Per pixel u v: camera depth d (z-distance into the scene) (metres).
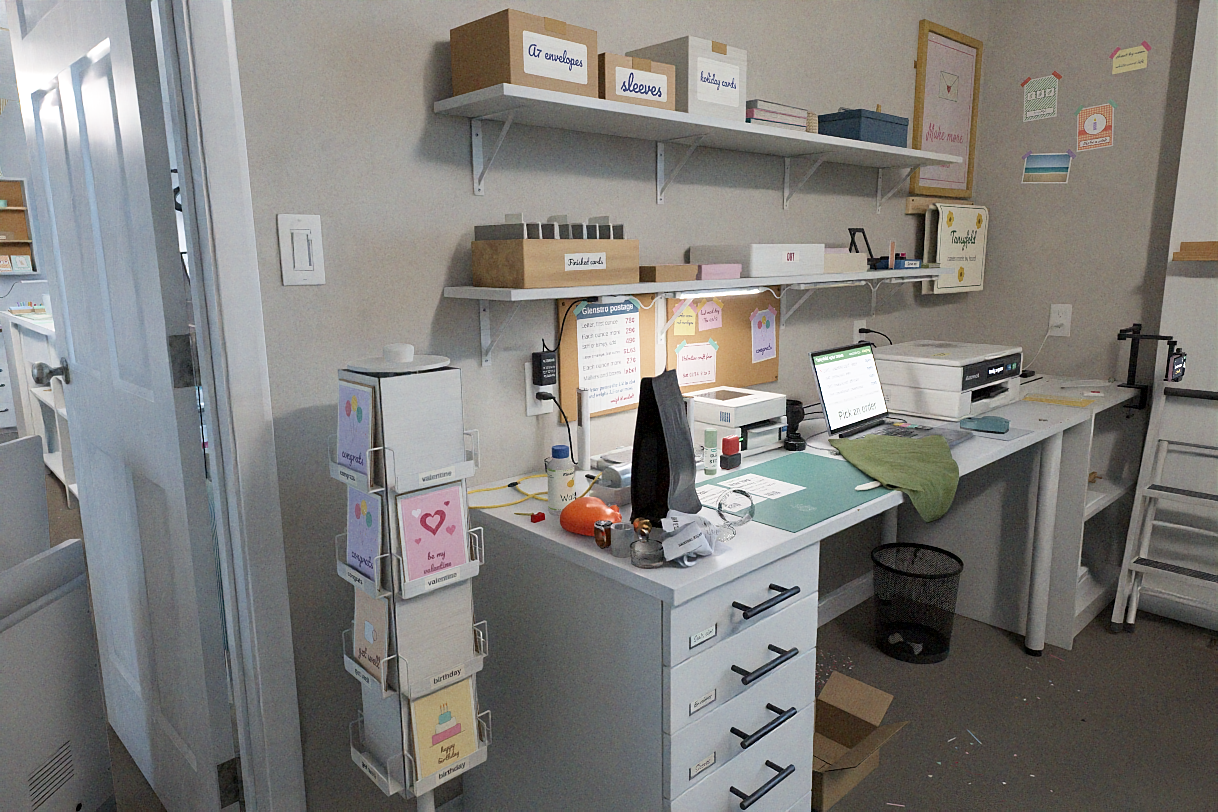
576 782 1.343
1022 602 2.492
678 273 1.623
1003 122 2.885
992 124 2.913
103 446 1.712
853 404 1.960
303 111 1.274
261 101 1.229
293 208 1.282
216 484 1.308
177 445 1.333
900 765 1.882
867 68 2.379
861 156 2.180
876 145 2.053
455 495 1.208
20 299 5.898
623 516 1.393
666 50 1.603
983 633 2.519
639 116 1.488
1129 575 2.502
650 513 1.344
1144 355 2.661
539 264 1.383
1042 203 2.825
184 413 1.326
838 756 1.905
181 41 1.170
